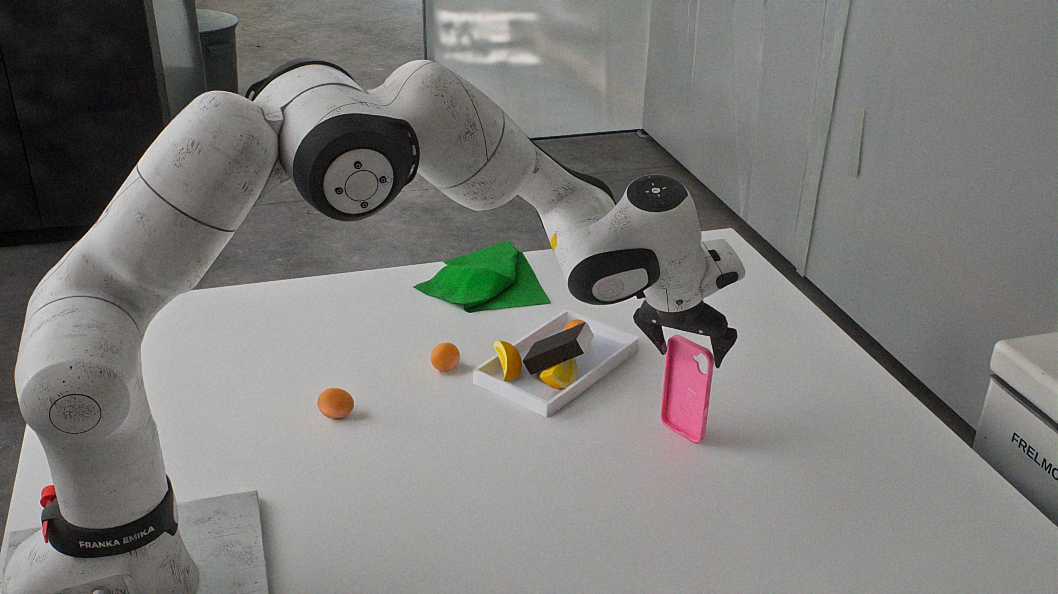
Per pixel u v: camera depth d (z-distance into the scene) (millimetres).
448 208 4167
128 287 1066
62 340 983
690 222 1257
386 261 3755
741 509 1404
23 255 3740
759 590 1275
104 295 1064
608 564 1308
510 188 1129
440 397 1618
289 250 3816
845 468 1485
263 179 1020
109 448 1059
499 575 1287
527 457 1492
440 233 3966
